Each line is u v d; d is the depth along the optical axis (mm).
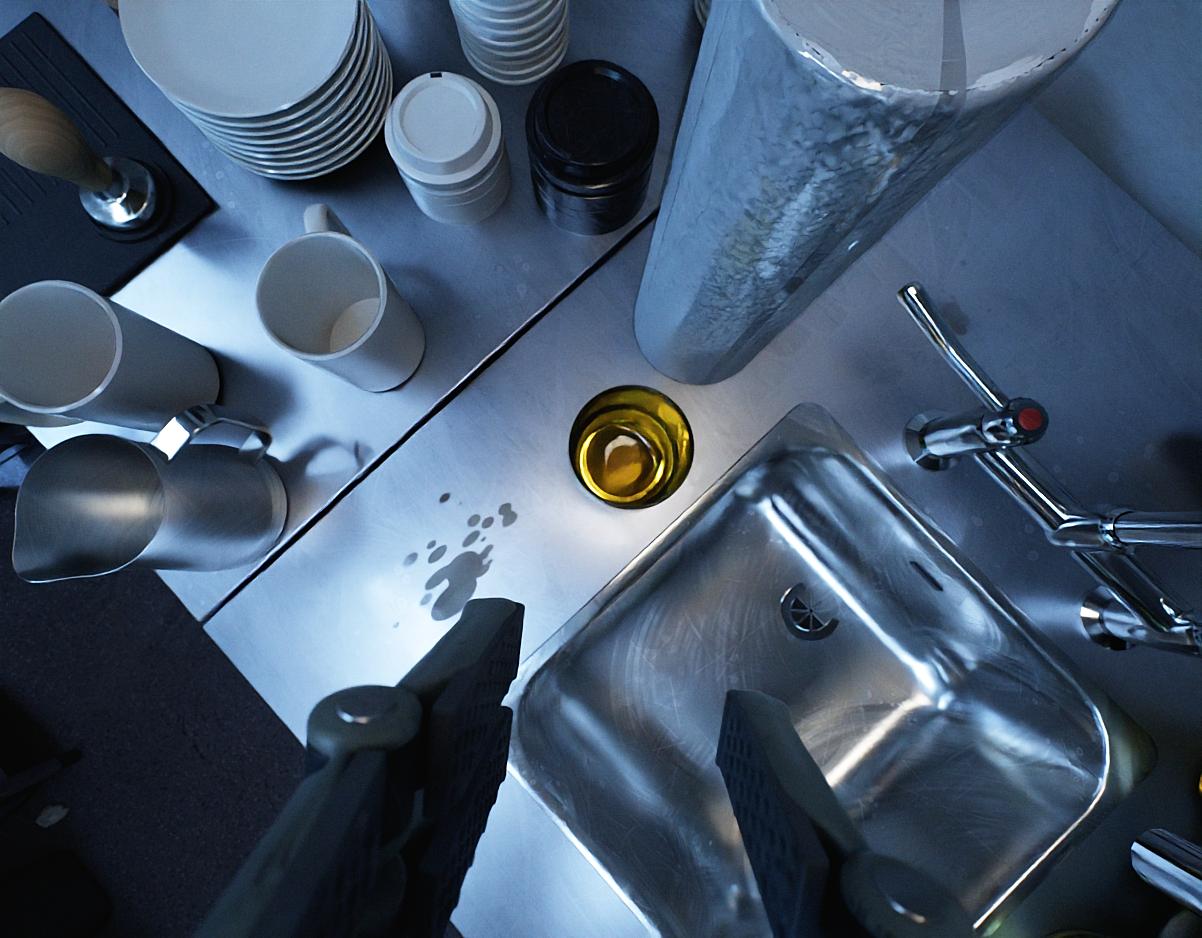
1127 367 409
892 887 69
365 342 321
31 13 429
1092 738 396
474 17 378
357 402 410
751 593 546
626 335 413
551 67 427
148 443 305
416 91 365
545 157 359
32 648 1285
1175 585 397
